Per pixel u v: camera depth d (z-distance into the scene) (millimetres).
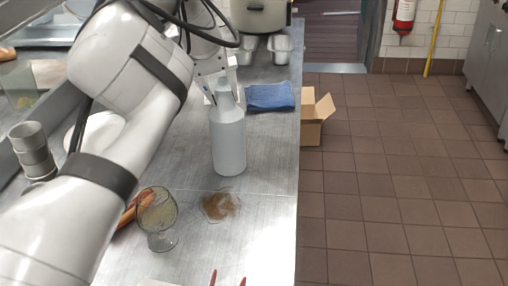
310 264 1864
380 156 2523
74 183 308
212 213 890
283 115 1229
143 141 346
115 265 783
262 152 1074
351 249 1930
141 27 356
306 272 1828
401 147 2595
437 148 2576
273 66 1524
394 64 3426
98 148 1098
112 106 372
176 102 370
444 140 2646
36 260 268
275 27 1736
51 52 1694
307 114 2783
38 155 920
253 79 1438
